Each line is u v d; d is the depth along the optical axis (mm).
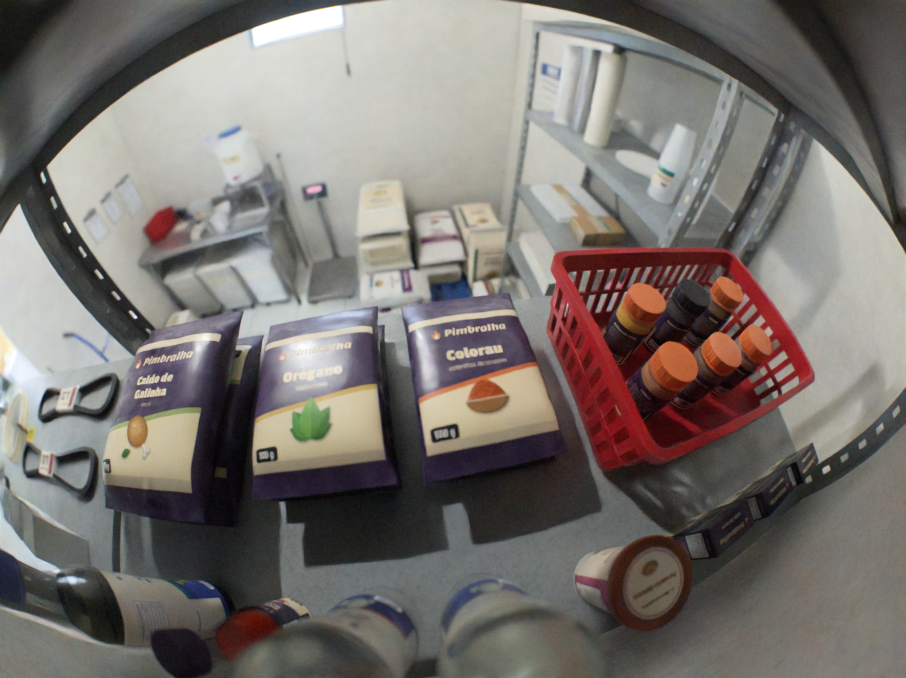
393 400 329
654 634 159
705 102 578
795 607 53
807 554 98
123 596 86
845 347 316
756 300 286
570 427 305
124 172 1526
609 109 706
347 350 282
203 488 200
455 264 2399
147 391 223
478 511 261
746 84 158
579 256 302
